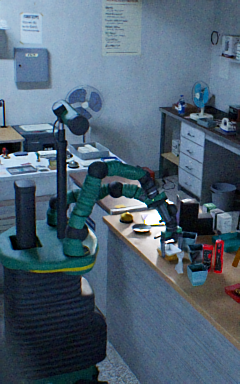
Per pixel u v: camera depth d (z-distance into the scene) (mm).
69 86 6589
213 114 7095
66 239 2914
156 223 3839
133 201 4146
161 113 7304
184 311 3138
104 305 4278
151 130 7296
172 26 7054
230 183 6840
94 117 6850
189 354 3139
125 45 6805
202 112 6774
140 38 6879
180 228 3359
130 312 3751
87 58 6609
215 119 6830
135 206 4061
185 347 3169
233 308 2942
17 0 6047
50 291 3012
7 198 4406
